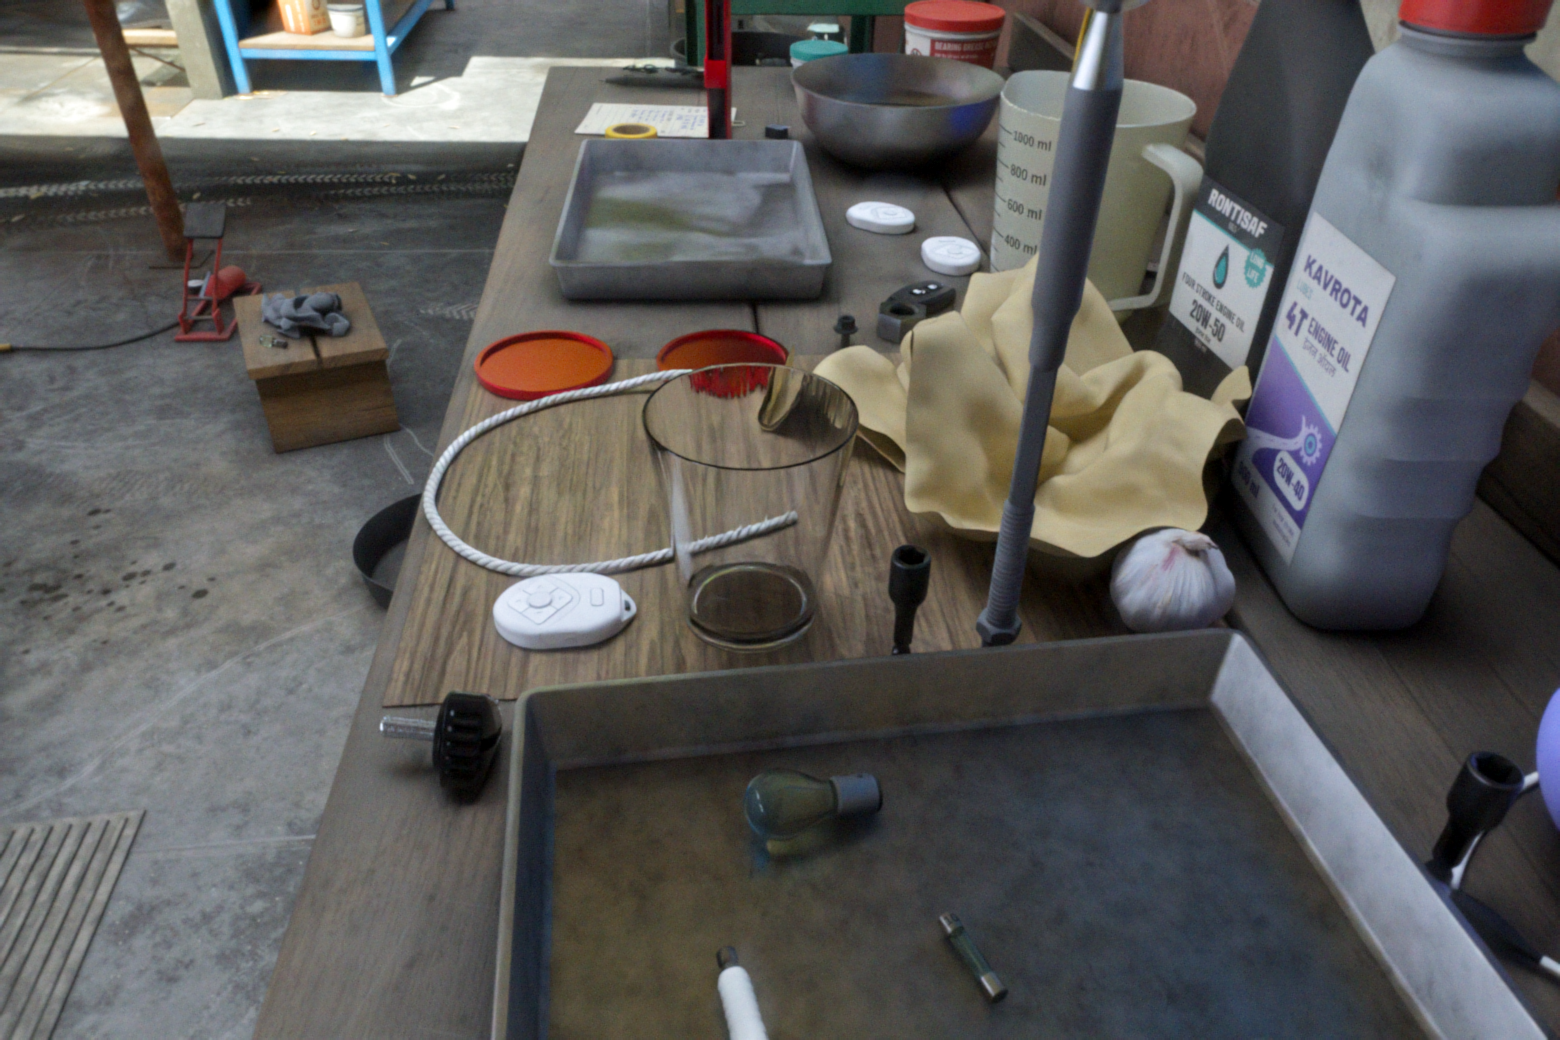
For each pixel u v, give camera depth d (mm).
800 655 465
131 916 1321
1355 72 525
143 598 1795
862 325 736
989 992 334
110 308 2666
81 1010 1227
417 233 3122
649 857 379
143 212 3182
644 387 656
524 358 673
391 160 3638
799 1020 332
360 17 4222
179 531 1945
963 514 534
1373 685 461
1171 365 561
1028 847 386
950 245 826
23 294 2714
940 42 1148
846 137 953
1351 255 444
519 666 456
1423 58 418
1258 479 521
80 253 2937
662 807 396
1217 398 573
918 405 521
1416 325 408
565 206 820
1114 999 340
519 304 749
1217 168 588
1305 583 481
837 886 371
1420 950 341
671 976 343
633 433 612
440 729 391
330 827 389
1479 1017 320
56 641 1708
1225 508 562
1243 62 564
